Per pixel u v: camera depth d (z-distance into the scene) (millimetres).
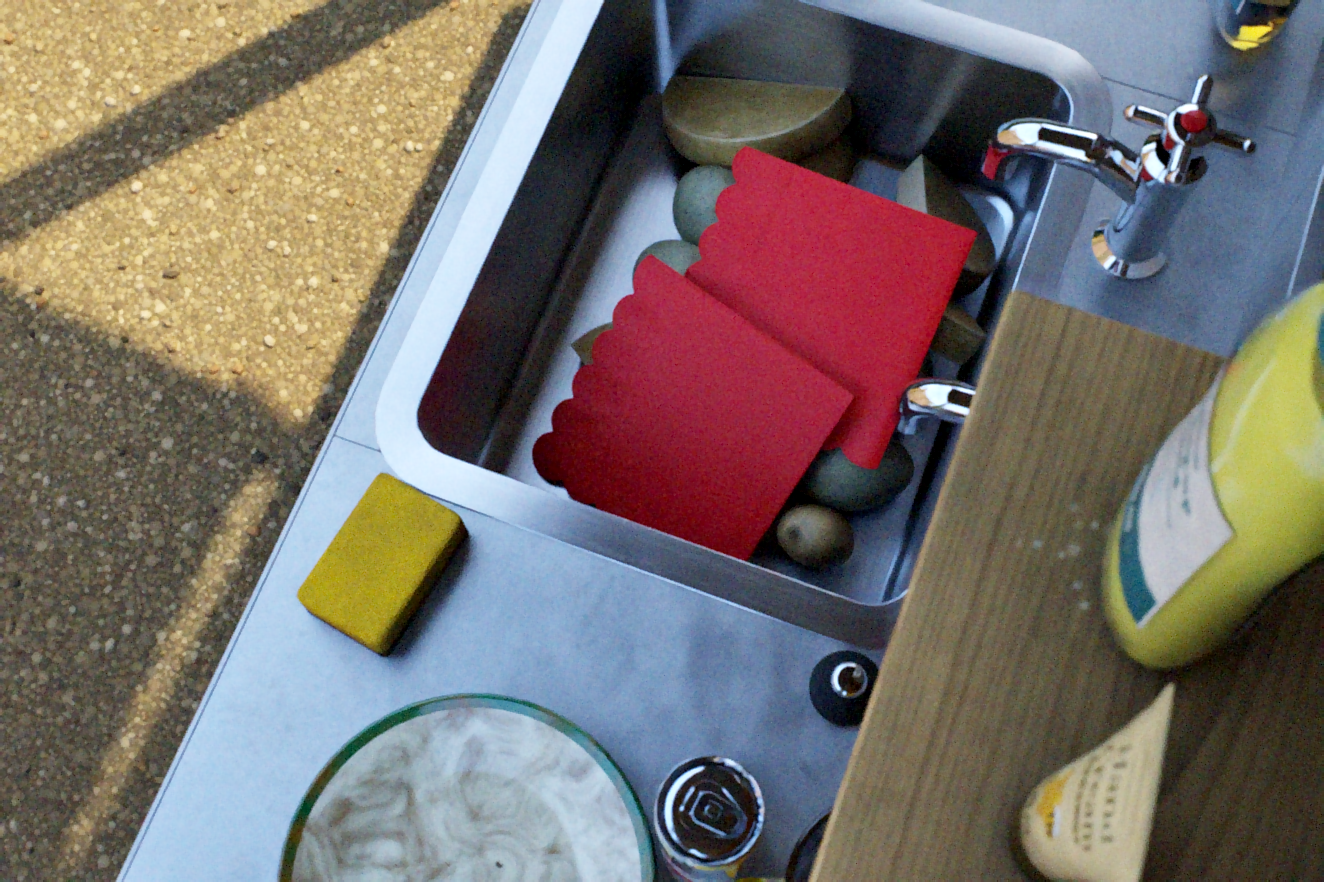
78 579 1900
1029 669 543
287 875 874
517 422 1141
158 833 908
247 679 936
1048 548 557
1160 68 1056
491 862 891
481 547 959
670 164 1207
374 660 938
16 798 1816
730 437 1072
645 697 927
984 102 1103
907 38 1074
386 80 2117
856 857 524
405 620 931
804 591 943
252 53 2137
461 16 2147
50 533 1920
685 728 920
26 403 1977
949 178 1193
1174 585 476
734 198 1093
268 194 2065
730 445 1072
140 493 1934
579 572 953
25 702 1852
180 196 2068
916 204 1118
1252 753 531
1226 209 1021
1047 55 1060
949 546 558
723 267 1090
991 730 536
